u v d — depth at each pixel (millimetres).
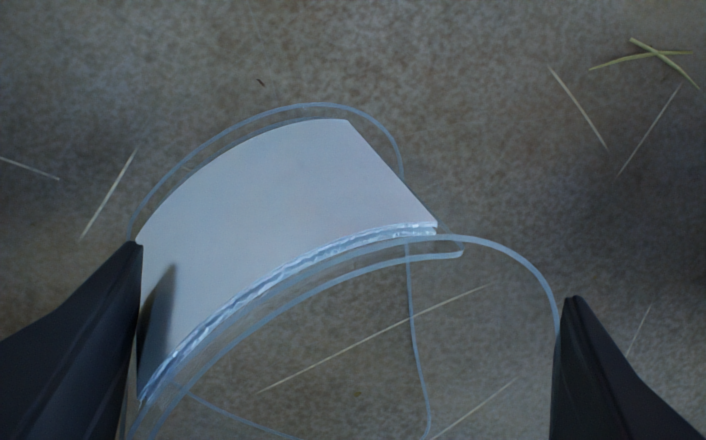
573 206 266
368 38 234
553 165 259
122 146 232
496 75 245
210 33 226
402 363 274
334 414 276
